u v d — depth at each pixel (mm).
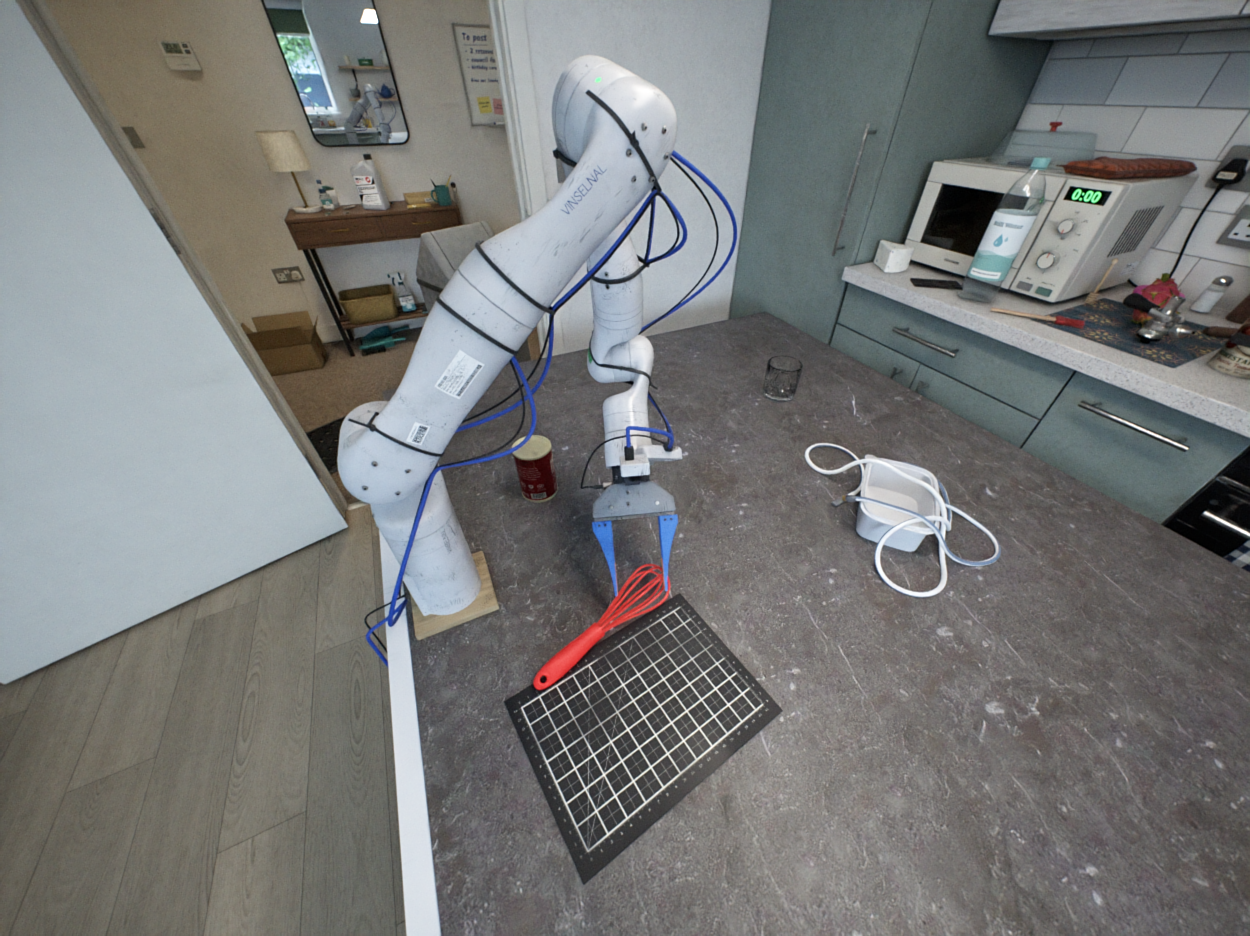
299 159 2366
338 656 1383
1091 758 549
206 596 1544
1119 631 678
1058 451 1091
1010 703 598
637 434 633
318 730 1224
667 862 474
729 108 1574
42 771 1148
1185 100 1116
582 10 1248
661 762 542
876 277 1347
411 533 514
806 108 1426
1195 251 1171
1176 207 1144
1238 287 1127
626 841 485
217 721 1240
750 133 1659
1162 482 943
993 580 748
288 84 2330
